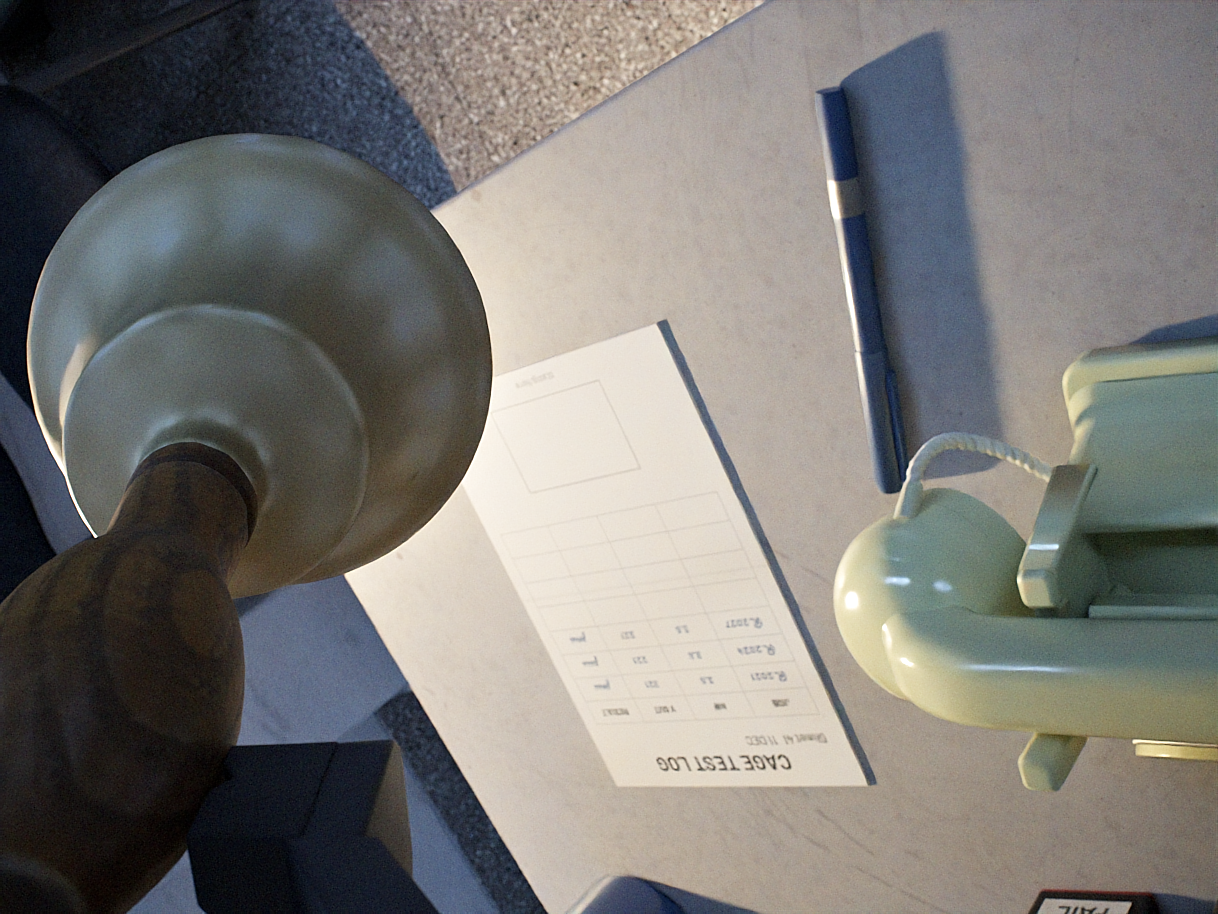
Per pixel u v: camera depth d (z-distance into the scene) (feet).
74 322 0.715
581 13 4.971
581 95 5.146
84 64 5.442
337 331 0.654
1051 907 1.656
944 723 1.683
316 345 0.621
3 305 5.402
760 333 1.582
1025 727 1.128
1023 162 1.296
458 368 0.769
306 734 6.754
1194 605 1.093
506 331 1.835
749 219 1.518
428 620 2.261
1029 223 1.321
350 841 0.335
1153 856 1.578
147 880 0.335
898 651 1.213
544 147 1.649
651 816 2.139
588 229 1.666
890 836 1.834
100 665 0.348
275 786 0.362
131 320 0.616
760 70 1.423
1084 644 1.088
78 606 0.368
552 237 1.708
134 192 0.725
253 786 0.362
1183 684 1.017
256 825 0.344
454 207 1.787
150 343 0.600
